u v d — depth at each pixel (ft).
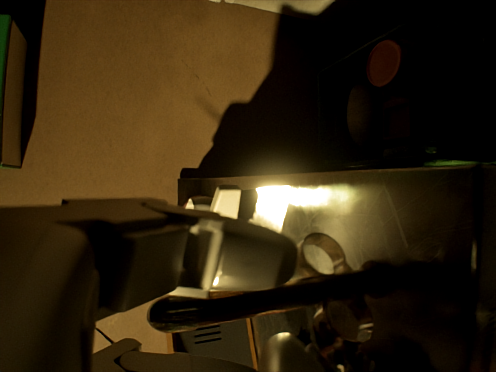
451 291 0.539
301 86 3.098
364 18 2.755
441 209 0.566
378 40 2.205
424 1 2.394
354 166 2.657
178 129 2.619
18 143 2.087
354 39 3.378
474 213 0.504
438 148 1.768
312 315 0.986
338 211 0.865
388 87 1.998
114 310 0.225
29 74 2.165
